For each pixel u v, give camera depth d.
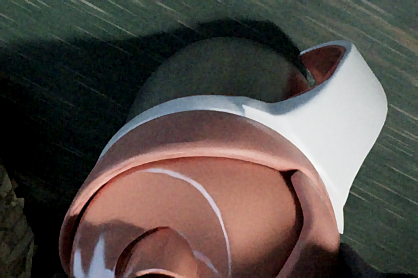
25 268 0.253
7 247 0.238
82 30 0.218
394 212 0.233
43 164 0.248
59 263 0.271
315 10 0.202
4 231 0.238
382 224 0.236
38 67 0.228
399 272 0.246
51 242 0.266
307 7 0.202
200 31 0.211
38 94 0.233
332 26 0.204
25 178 0.252
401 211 0.233
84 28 0.218
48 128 0.239
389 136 0.219
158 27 0.213
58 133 0.240
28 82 0.231
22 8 0.218
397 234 0.238
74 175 0.248
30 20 0.219
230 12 0.207
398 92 0.211
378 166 0.225
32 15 0.218
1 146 0.247
